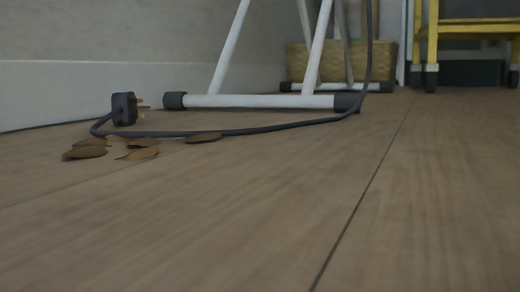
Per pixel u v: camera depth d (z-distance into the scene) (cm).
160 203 26.3
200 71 109.6
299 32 192.3
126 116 63.7
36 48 64.5
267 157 39.8
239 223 22.6
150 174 33.8
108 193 28.6
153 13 91.5
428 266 17.3
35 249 19.5
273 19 160.4
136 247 19.6
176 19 99.9
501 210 23.9
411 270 17.0
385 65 150.8
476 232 20.8
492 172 32.7
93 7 75.2
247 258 18.4
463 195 26.9
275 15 162.2
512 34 161.8
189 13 105.1
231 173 33.8
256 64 146.8
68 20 70.1
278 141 48.7
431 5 134.1
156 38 93.0
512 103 96.5
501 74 230.3
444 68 196.0
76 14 71.6
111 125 65.9
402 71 201.6
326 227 21.9
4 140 52.3
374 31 229.4
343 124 63.0
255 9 143.8
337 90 153.9
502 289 15.3
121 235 21.1
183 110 89.9
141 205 25.9
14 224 22.7
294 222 22.7
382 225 22.0
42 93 64.8
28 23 63.0
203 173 33.9
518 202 25.2
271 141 48.8
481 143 45.4
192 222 22.9
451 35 166.2
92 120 73.4
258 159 39.0
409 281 16.1
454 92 144.0
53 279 16.6
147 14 89.6
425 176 31.9
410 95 130.2
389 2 245.6
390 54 150.7
